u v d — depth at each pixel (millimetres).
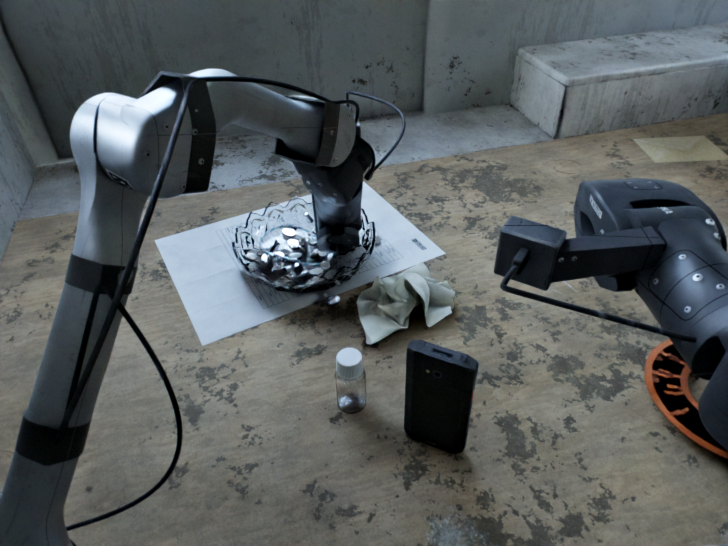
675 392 673
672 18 1410
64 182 1138
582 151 1205
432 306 822
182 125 395
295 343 770
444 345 762
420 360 555
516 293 361
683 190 463
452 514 575
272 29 1188
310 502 588
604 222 449
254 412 680
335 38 1241
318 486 602
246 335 784
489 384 707
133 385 717
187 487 604
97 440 654
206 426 666
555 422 661
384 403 687
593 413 670
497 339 769
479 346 759
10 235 982
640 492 591
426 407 597
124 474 618
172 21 1124
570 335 773
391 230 982
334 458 628
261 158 1208
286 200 1069
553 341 764
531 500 586
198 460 630
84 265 400
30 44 1085
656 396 669
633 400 685
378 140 1268
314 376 723
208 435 656
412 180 1121
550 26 1332
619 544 549
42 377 411
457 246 942
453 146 1237
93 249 400
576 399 687
